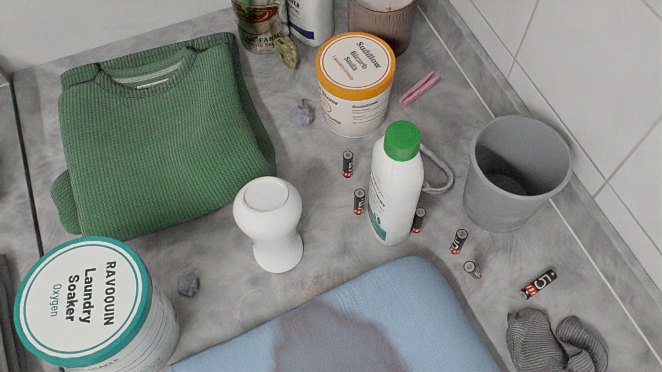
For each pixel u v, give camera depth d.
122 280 0.552
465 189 0.722
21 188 0.775
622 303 0.682
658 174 0.571
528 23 0.687
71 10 0.829
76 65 0.880
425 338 0.628
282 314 0.643
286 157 0.793
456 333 0.632
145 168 0.738
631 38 0.542
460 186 0.766
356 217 0.746
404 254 0.720
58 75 0.871
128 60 0.875
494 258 0.715
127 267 0.558
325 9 0.834
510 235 0.730
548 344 0.655
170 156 0.744
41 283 0.552
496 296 0.691
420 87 0.840
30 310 0.539
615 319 0.675
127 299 0.542
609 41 0.570
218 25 0.916
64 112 0.795
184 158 0.734
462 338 0.631
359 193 0.706
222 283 0.705
